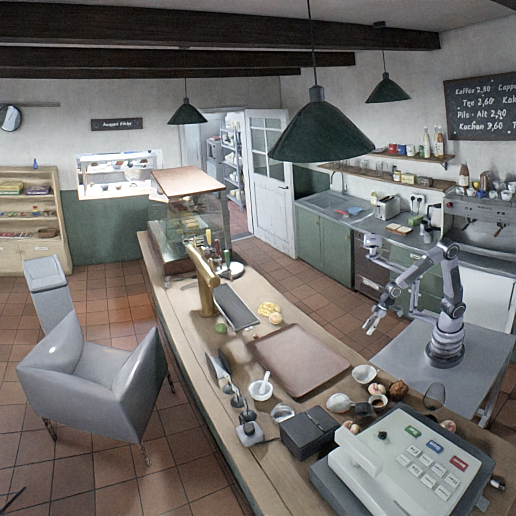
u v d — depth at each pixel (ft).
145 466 2.022
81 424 2.164
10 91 9.975
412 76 9.284
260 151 13.720
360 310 7.254
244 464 1.372
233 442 1.682
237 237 13.738
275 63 9.811
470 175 7.179
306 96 14.381
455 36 7.958
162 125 13.051
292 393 2.506
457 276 3.011
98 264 10.145
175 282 5.646
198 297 5.099
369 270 7.768
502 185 6.145
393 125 9.854
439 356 2.687
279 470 1.290
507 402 2.406
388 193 9.706
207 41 4.829
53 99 10.880
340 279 8.682
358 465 1.065
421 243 6.538
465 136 7.428
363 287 7.868
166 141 12.992
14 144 9.655
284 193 12.088
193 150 23.109
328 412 2.101
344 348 3.368
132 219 11.456
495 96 6.743
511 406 2.277
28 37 3.476
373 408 1.926
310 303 8.011
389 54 10.165
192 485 1.791
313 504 0.880
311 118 2.677
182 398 3.974
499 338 2.693
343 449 1.275
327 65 10.887
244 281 5.766
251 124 14.576
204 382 2.737
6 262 7.514
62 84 11.187
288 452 1.527
